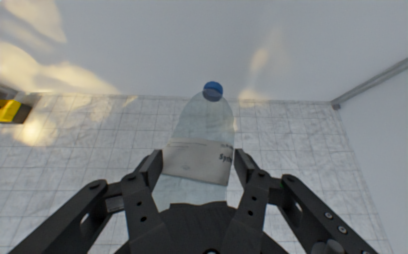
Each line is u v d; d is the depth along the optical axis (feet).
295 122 1.710
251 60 1.190
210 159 0.419
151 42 1.032
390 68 1.255
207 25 0.911
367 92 1.481
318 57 1.155
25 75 1.393
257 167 0.358
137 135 1.542
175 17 0.865
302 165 1.513
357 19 0.870
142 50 1.100
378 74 1.341
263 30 0.940
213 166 0.400
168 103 1.717
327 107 1.821
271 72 1.329
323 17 0.860
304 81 1.455
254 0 0.778
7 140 1.448
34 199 1.264
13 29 0.945
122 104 1.678
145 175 0.311
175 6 0.808
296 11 0.829
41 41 1.030
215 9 0.822
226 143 0.454
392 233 1.260
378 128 1.380
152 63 1.230
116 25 0.915
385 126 1.327
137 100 1.710
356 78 1.404
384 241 1.285
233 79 1.432
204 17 0.864
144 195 0.219
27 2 0.794
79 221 0.204
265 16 0.856
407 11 0.825
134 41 1.025
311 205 0.228
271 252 0.164
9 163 1.366
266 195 0.225
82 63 1.235
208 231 0.186
